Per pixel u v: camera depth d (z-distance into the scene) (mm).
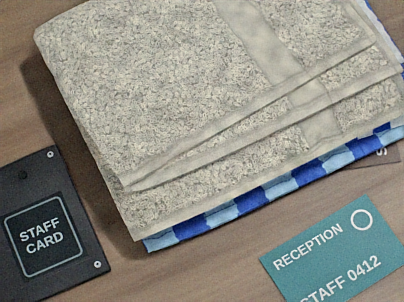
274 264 557
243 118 558
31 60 625
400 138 588
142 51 578
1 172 583
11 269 554
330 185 581
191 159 550
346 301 547
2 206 573
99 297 550
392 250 560
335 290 549
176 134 552
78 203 573
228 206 567
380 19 637
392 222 570
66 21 589
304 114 562
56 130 601
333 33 581
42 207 572
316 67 570
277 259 558
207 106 560
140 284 554
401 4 642
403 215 571
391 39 603
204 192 551
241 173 557
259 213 573
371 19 607
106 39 582
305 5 592
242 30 584
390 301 547
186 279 555
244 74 570
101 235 568
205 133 552
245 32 584
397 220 570
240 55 576
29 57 626
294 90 567
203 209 549
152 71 572
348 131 569
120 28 586
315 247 561
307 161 564
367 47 577
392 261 557
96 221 572
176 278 555
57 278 552
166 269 558
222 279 555
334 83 569
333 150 581
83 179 585
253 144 561
